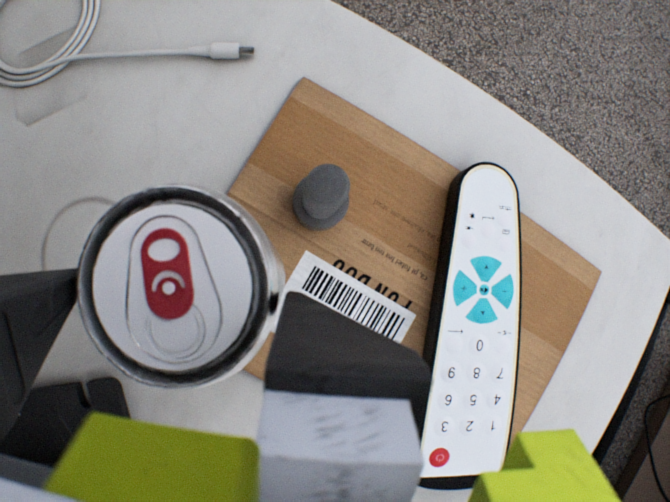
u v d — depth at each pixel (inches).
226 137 10.42
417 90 10.90
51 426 9.30
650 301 11.30
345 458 2.19
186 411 10.04
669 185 44.17
